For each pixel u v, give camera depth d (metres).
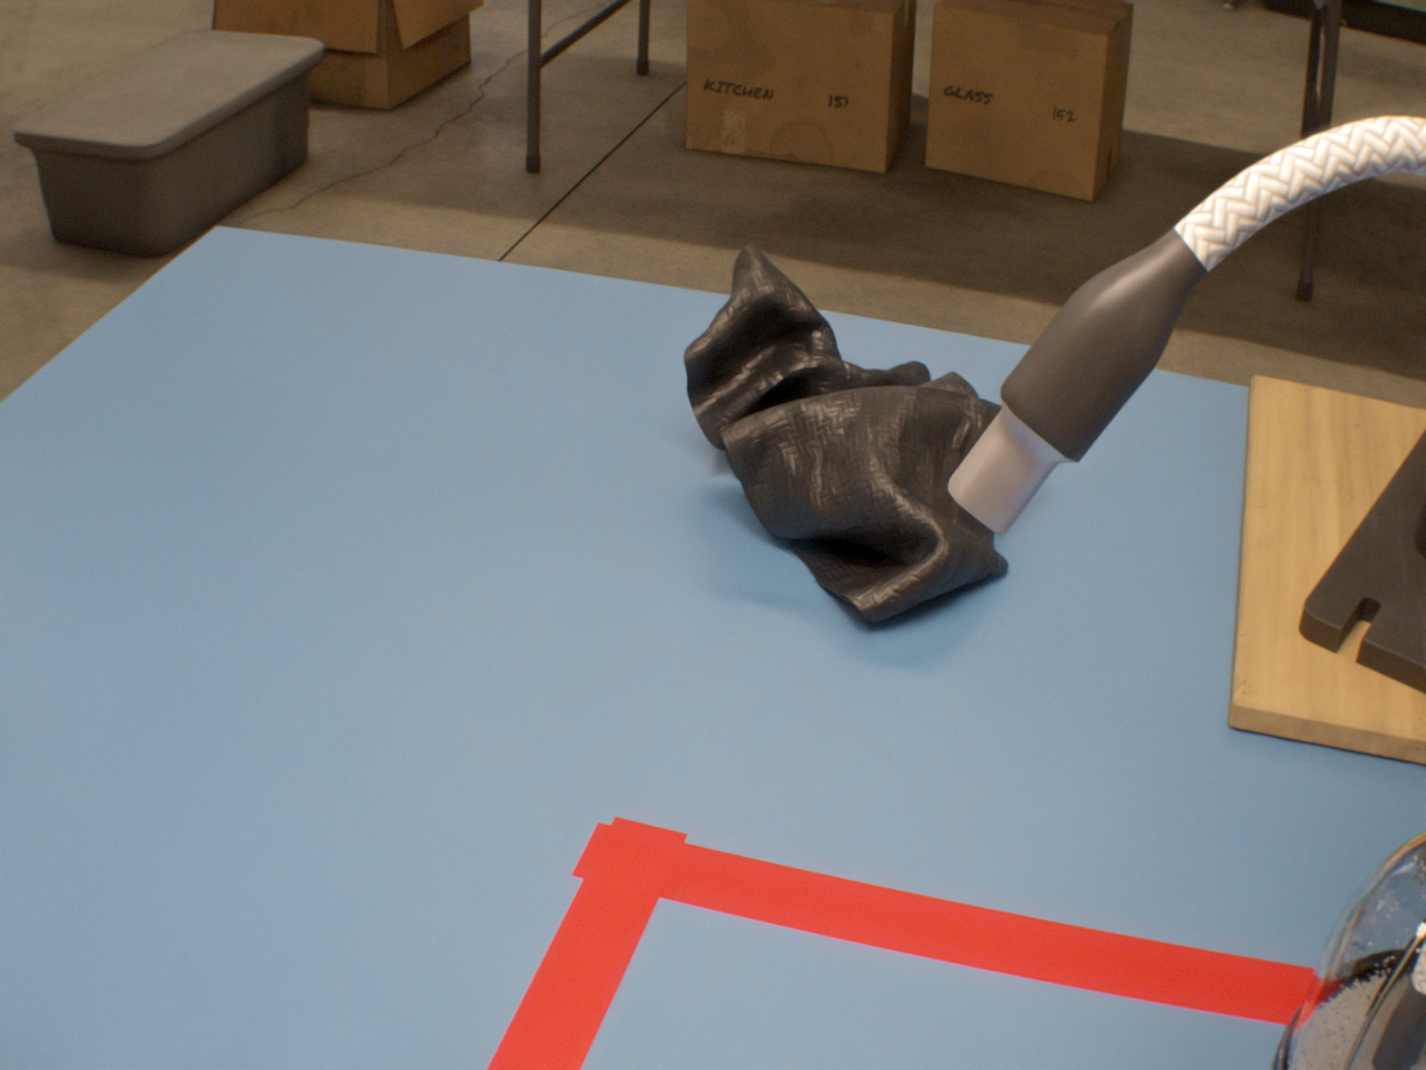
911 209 3.058
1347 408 0.707
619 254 2.865
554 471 0.671
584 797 0.517
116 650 0.568
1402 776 0.526
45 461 0.672
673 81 3.628
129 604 0.591
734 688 0.562
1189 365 2.590
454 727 0.542
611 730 0.543
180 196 2.851
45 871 0.477
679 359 0.750
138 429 0.695
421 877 0.485
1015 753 0.537
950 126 3.171
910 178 3.185
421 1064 0.427
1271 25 4.281
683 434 0.696
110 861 0.483
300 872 0.484
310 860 0.489
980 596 0.607
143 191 2.783
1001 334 2.652
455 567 0.615
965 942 0.469
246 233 0.864
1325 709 0.536
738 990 0.454
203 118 2.806
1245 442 0.704
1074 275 2.847
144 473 0.665
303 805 0.508
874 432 0.596
